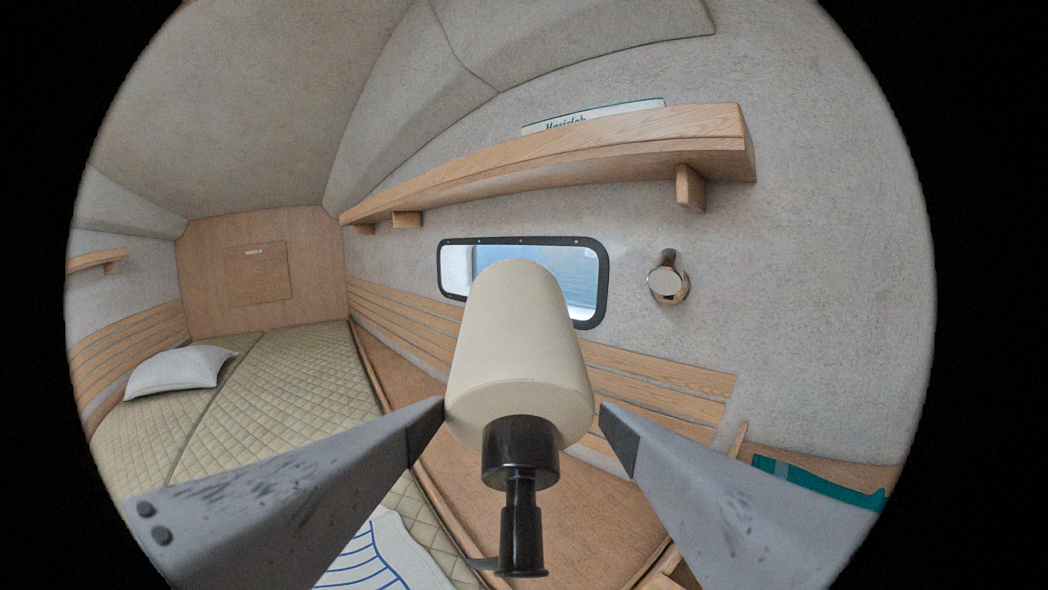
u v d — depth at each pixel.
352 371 0.967
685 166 0.258
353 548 0.297
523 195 0.557
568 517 0.404
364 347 1.238
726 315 0.324
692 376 0.367
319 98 0.636
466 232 0.707
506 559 0.060
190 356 0.636
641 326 0.430
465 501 0.451
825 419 0.197
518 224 0.581
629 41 0.302
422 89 0.560
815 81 0.121
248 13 0.204
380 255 1.155
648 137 0.243
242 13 0.191
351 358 1.082
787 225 0.235
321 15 0.334
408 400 0.815
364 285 1.369
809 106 0.151
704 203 0.310
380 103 0.665
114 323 0.394
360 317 1.531
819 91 0.124
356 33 0.437
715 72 0.240
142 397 0.415
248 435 0.504
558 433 0.110
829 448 0.181
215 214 1.045
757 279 0.282
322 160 1.011
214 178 0.756
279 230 1.345
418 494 0.454
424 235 0.858
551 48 0.374
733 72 0.219
